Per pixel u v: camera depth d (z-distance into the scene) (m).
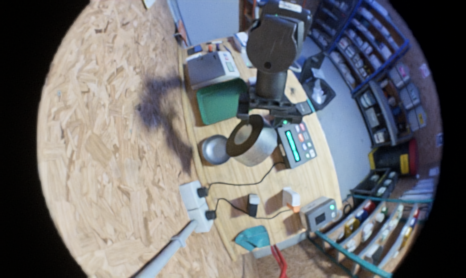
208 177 0.621
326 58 1.975
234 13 1.403
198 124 0.679
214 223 0.524
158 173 0.272
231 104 0.700
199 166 0.581
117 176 0.137
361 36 1.027
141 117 0.255
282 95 0.210
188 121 0.621
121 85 0.179
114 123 0.156
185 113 0.629
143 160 0.227
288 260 0.994
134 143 0.210
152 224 0.172
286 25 0.088
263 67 0.125
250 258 0.943
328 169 0.628
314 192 0.602
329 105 1.711
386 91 1.073
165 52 0.490
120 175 0.145
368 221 0.617
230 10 1.327
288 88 0.733
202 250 0.295
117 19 0.095
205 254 0.295
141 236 0.128
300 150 0.595
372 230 0.576
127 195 0.145
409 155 0.563
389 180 0.847
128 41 0.179
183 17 1.211
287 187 0.611
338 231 0.861
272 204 0.593
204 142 0.607
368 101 1.423
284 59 0.112
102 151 0.116
